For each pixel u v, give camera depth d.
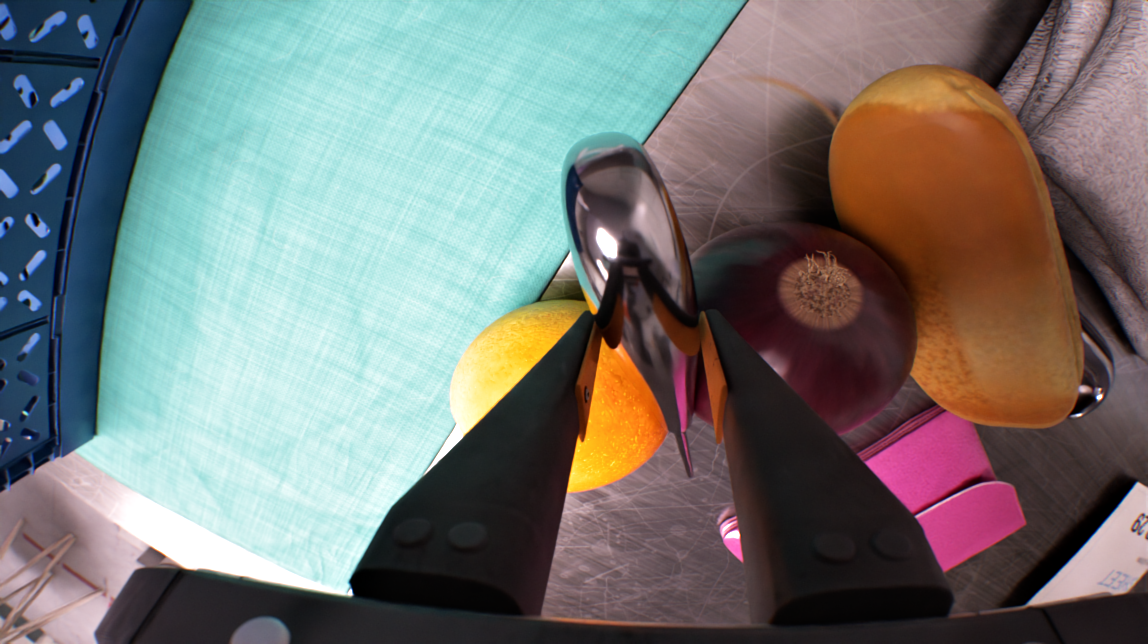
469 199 0.200
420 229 0.206
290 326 0.227
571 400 0.096
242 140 0.194
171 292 0.224
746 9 0.164
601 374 0.158
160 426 0.257
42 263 0.176
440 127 0.189
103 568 1.721
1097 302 0.192
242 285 0.220
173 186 0.204
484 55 0.177
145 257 0.218
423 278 0.214
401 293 0.217
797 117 0.179
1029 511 0.240
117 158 0.187
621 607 0.282
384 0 0.170
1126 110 0.104
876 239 0.159
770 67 0.172
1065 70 0.124
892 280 0.140
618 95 0.180
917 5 0.154
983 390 0.167
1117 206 0.119
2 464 0.192
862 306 0.133
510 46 0.175
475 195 0.199
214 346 0.234
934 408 0.218
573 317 0.168
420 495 0.068
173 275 0.221
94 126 0.166
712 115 0.182
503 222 0.202
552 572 0.274
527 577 0.060
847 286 0.134
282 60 0.180
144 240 0.215
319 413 0.244
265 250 0.213
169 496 0.276
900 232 0.152
